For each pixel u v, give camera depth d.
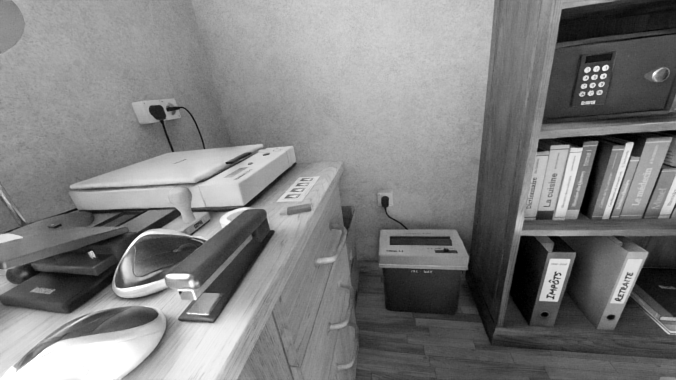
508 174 0.746
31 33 0.530
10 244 0.262
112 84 0.693
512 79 0.696
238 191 0.416
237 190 0.415
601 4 0.509
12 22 0.353
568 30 0.771
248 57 1.031
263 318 0.236
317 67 0.994
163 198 0.457
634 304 0.879
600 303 0.800
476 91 0.916
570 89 0.632
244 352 0.205
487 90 0.879
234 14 0.976
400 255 0.953
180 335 0.211
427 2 0.840
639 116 0.630
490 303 0.925
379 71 0.955
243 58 1.037
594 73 0.603
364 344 0.969
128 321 0.189
